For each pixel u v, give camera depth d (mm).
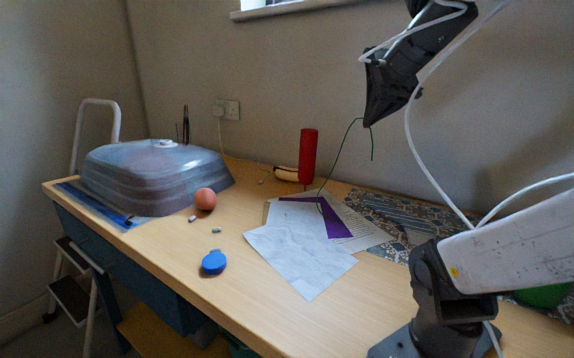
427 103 645
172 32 1095
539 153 556
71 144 1149
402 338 297
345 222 572
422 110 656
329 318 331
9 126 960
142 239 484
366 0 643
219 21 934
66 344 1085
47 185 717
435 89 626
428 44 287
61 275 1230
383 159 752
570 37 481
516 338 313
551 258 163
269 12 782
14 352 1045
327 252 459
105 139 1272
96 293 966
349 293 373
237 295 362
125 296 1341
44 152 1070
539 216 170
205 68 1050
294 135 905
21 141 999
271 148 984
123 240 479
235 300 353
